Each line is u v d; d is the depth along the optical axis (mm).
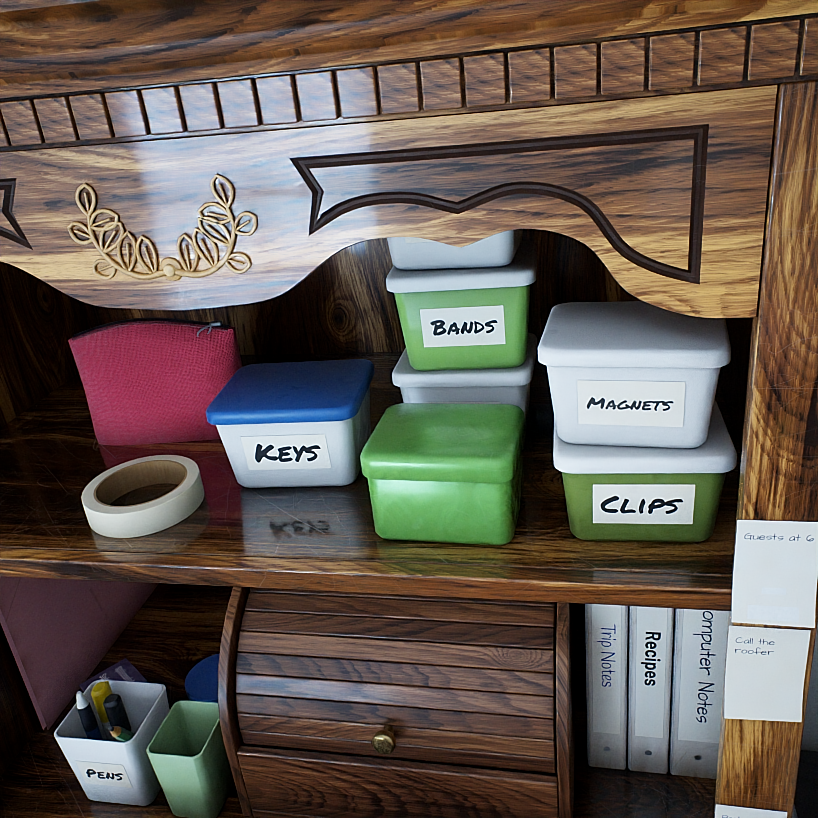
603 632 758
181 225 502
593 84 412
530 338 747
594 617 753
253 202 486
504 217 460
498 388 691
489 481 578
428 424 630
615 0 387
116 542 669
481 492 588
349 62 428
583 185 444
